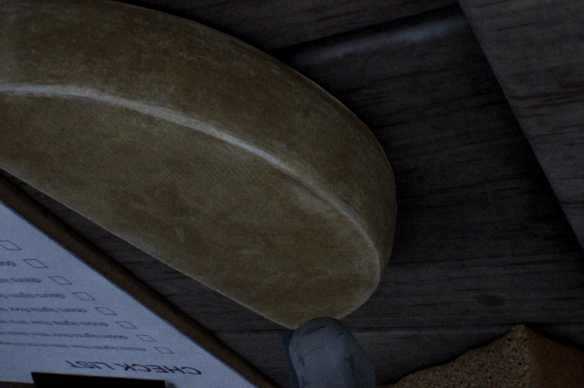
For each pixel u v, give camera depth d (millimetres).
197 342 383
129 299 346
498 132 199
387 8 170
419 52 179
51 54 171
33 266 335
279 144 178
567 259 247
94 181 198
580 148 167
